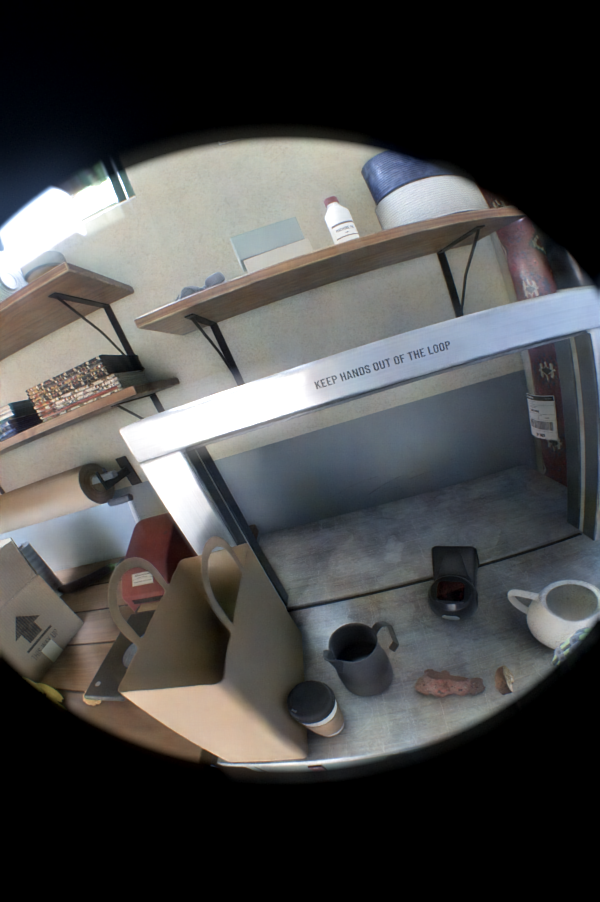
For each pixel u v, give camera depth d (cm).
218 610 33.5
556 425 78.4
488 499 80.8
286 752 34.8
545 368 75.0
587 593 41.4
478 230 58.0
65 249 79.2
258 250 63.5
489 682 38.5
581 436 50.5
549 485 76.3
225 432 47.7
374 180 58.5
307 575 76.6
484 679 39.3
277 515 110.8
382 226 66.1
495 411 93.8
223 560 53.2
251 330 87.7
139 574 74.0
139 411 97.8
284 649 47.3
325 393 44.9
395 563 70.6
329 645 44.4
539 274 64.2
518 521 68.7
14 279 71.1
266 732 31.7
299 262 56.8
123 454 103.7
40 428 71.6
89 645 73.4
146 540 81.8
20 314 65.9
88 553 121.3
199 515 53.6
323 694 37.4
